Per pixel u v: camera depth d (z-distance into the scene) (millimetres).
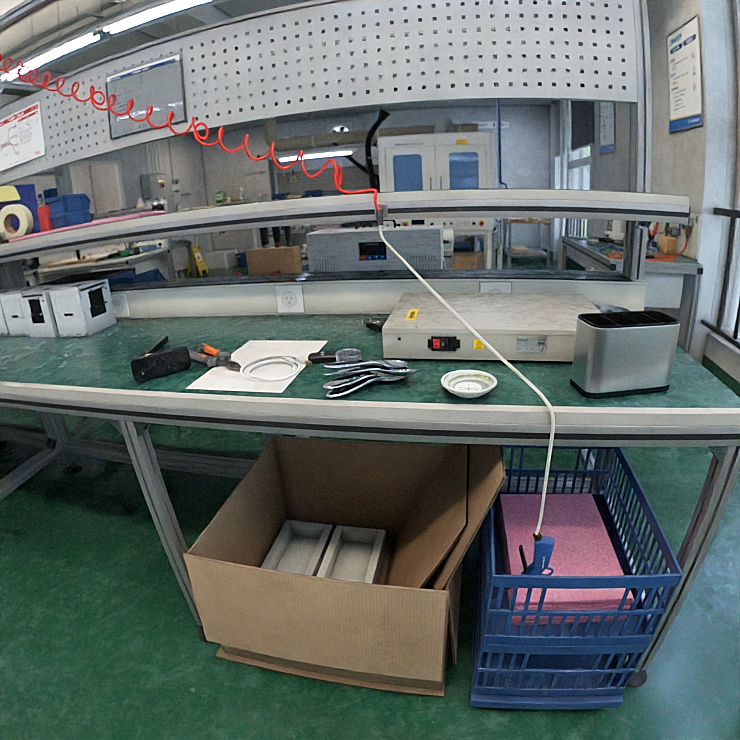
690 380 749
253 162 7781
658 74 2545
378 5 998
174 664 1040
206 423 822
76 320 1281
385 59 1053
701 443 649
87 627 1126
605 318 712
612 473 1088
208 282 1407
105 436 2290
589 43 936
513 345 868
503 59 999
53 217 1314
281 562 1374
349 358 826
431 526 1080
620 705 799
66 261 4388
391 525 1487
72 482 1868
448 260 2978
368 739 856
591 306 994
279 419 785
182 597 1275
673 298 2403
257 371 917
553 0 911
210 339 1157
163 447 2169
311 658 937
